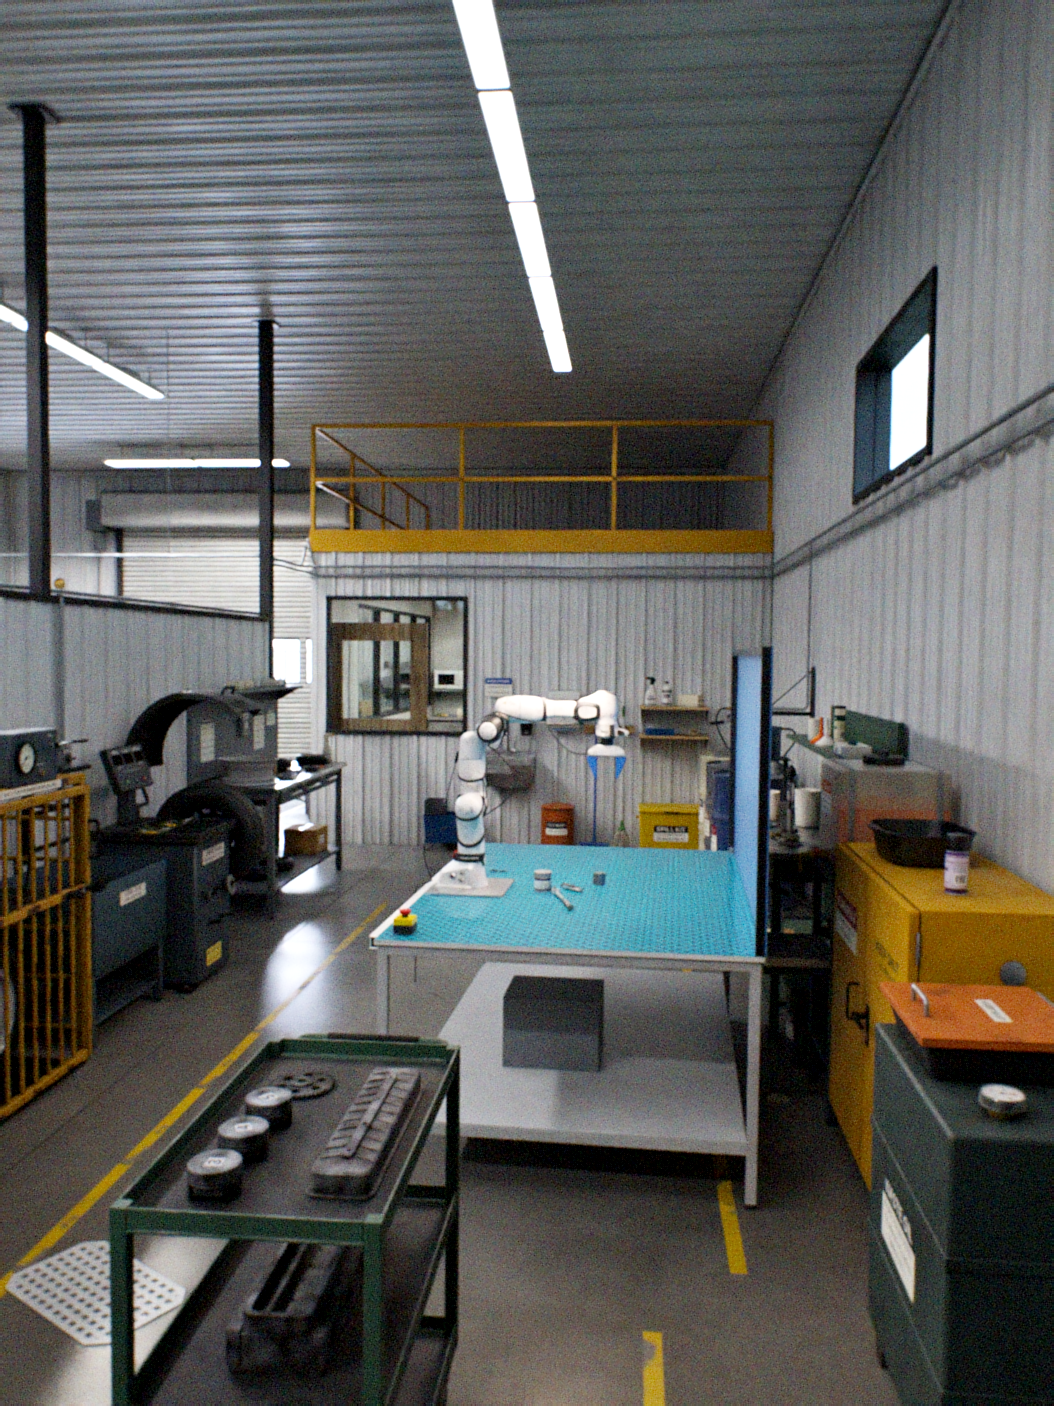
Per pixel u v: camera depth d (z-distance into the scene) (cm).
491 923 386.1
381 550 1001.4
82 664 587.5
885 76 498.5
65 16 457.0
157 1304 297.2
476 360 981.5
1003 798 367.9
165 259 736.1
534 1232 337.1
